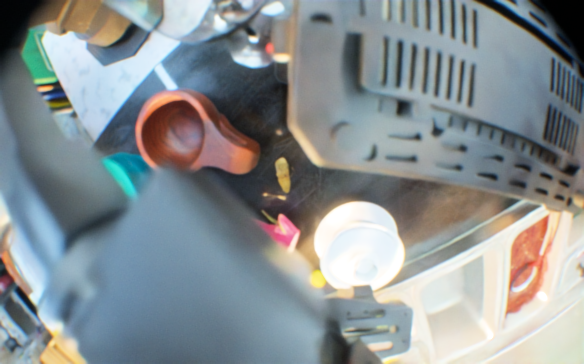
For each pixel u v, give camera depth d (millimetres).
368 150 119
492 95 84
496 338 396
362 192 297
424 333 378
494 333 380
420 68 86
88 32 211
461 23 68
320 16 84
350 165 118
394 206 302
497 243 272
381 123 105
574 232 262
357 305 171
